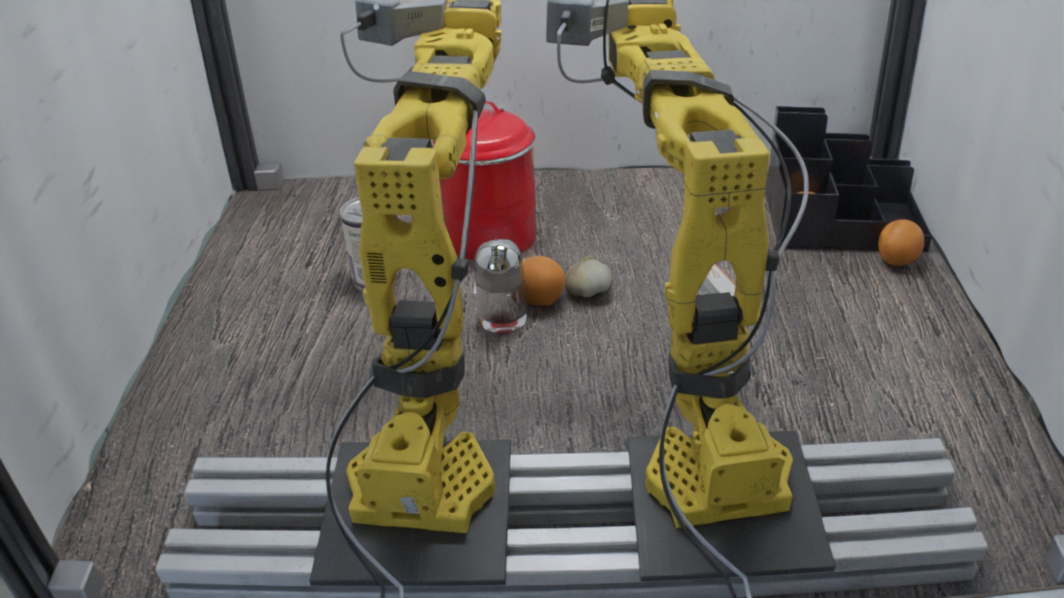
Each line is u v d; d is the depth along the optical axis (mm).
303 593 628
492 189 946
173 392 826
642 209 1084
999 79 842
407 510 612
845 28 1062
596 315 917
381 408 809
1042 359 786
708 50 1078
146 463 751
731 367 631
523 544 636
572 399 817
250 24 1042
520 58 1081
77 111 740
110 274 802
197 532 641
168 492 725
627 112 1127
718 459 597
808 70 1092
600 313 920
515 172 948
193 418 798
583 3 700
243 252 1020
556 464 698
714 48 1077
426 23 734
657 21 749
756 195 578
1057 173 742
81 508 708
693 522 636
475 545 627
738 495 613
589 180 1142
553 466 696
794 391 821
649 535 633
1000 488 717
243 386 834
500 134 933
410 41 1065
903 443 708
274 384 836
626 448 767
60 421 700
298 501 678
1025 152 802
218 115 1072
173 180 952
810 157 1056
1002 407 796
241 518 690
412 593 629
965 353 859
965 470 735
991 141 868
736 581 634
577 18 707
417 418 629
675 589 632
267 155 1147
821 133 1037
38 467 669
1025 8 779
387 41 727
